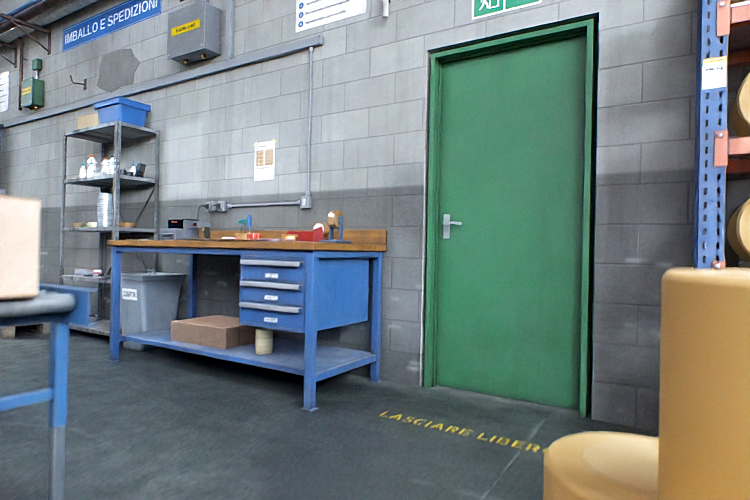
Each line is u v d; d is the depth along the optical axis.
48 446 1.999
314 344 2.528
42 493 1.622
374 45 3.208
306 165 3.502
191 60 4.125
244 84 3.855
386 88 3.154
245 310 2.777
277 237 3.597
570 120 2.632
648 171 2.357
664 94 2.326
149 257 4.486
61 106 5.392
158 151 4.387
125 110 4.215
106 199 4.249
